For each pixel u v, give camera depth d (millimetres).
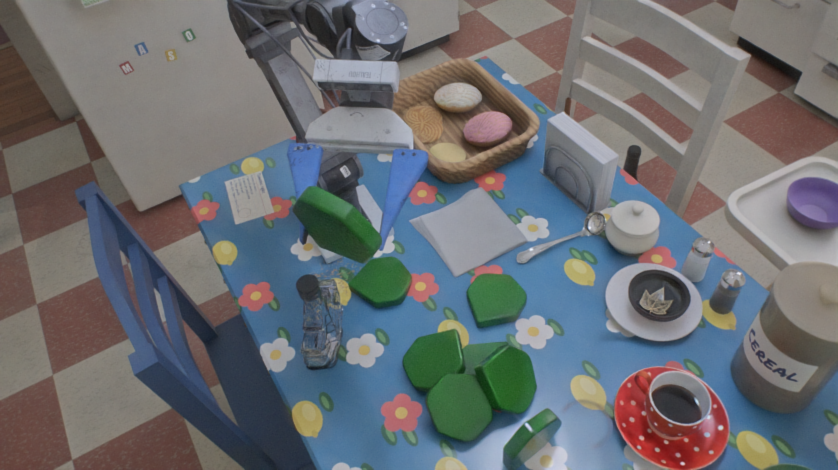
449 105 1362
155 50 1967
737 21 2606
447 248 1165
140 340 876
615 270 1115
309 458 1259
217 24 2016
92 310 2101
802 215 1111
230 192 1310
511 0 3123
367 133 728
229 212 1274
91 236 1009
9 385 1941
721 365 985
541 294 1094
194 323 1390
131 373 1937
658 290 1058
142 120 2092
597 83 2663
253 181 1325
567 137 1159
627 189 1234
